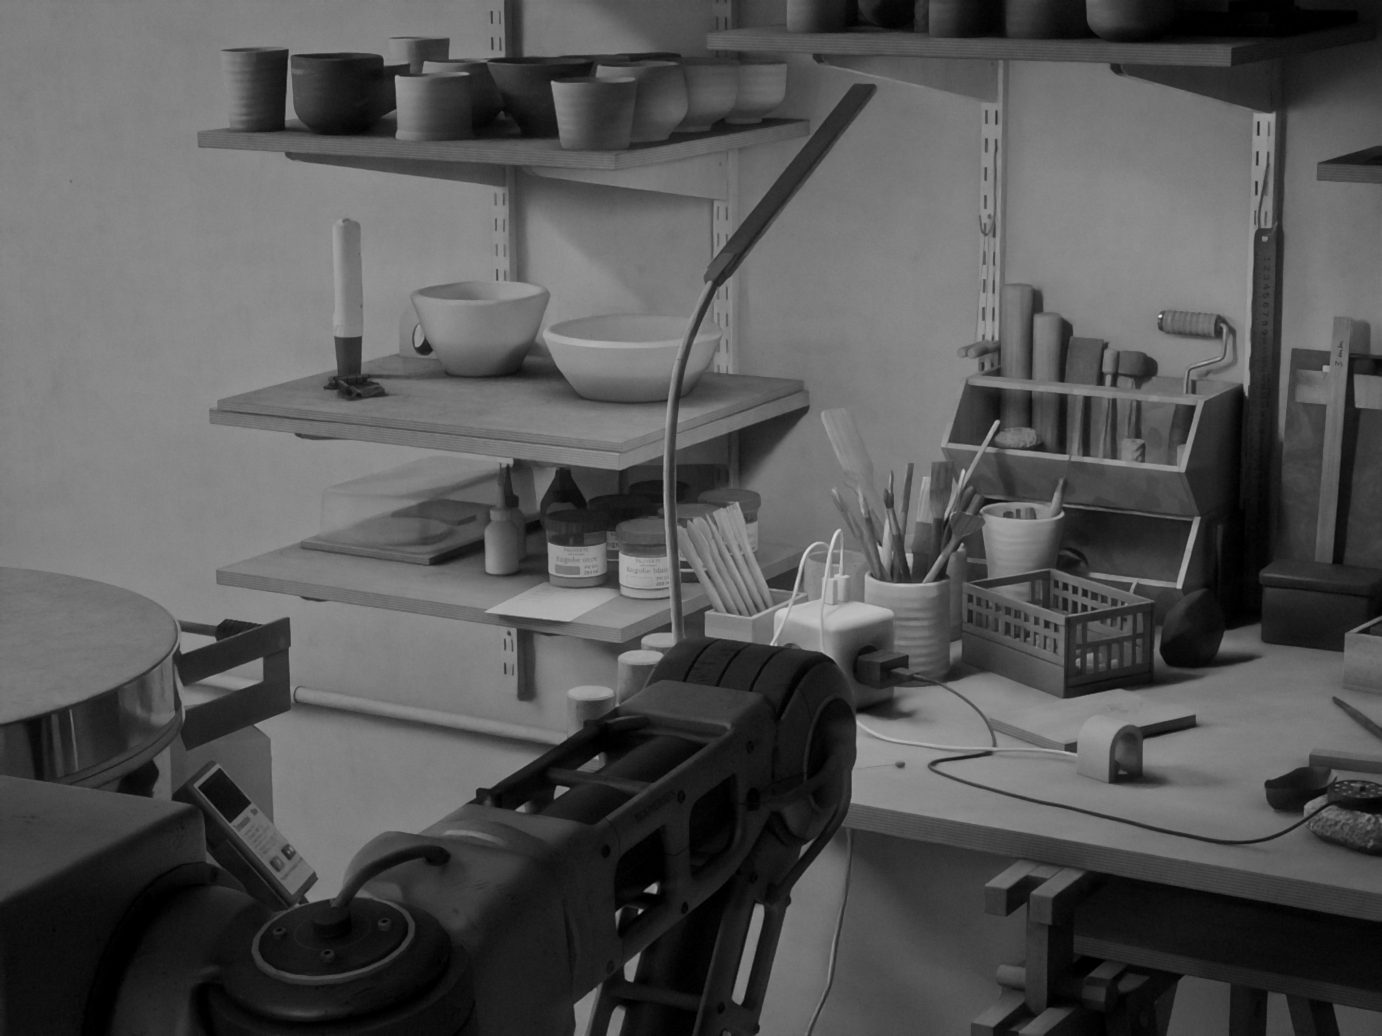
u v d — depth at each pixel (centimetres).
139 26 396.9
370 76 330.2
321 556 355.1
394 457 389.2
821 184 349.4
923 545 304.7
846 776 145.8
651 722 142.3
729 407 337.9
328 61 327.9
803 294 353.5
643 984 143.4
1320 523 321.3
